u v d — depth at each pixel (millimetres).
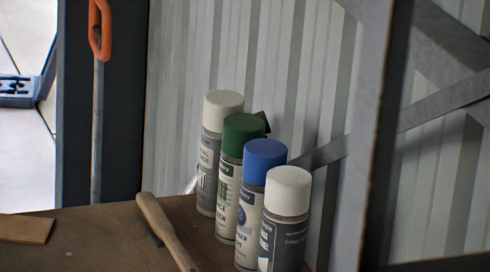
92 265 1931
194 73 2707
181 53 2786
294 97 2245
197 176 2288
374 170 912
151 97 3026
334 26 2030
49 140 4088
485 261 964
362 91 869
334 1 2022
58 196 3134
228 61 2504
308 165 1979
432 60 1600
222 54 2533
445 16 1675
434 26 1638
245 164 1878
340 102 2055
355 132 885
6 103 4274
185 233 2036
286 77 2234
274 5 2257
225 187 1978
